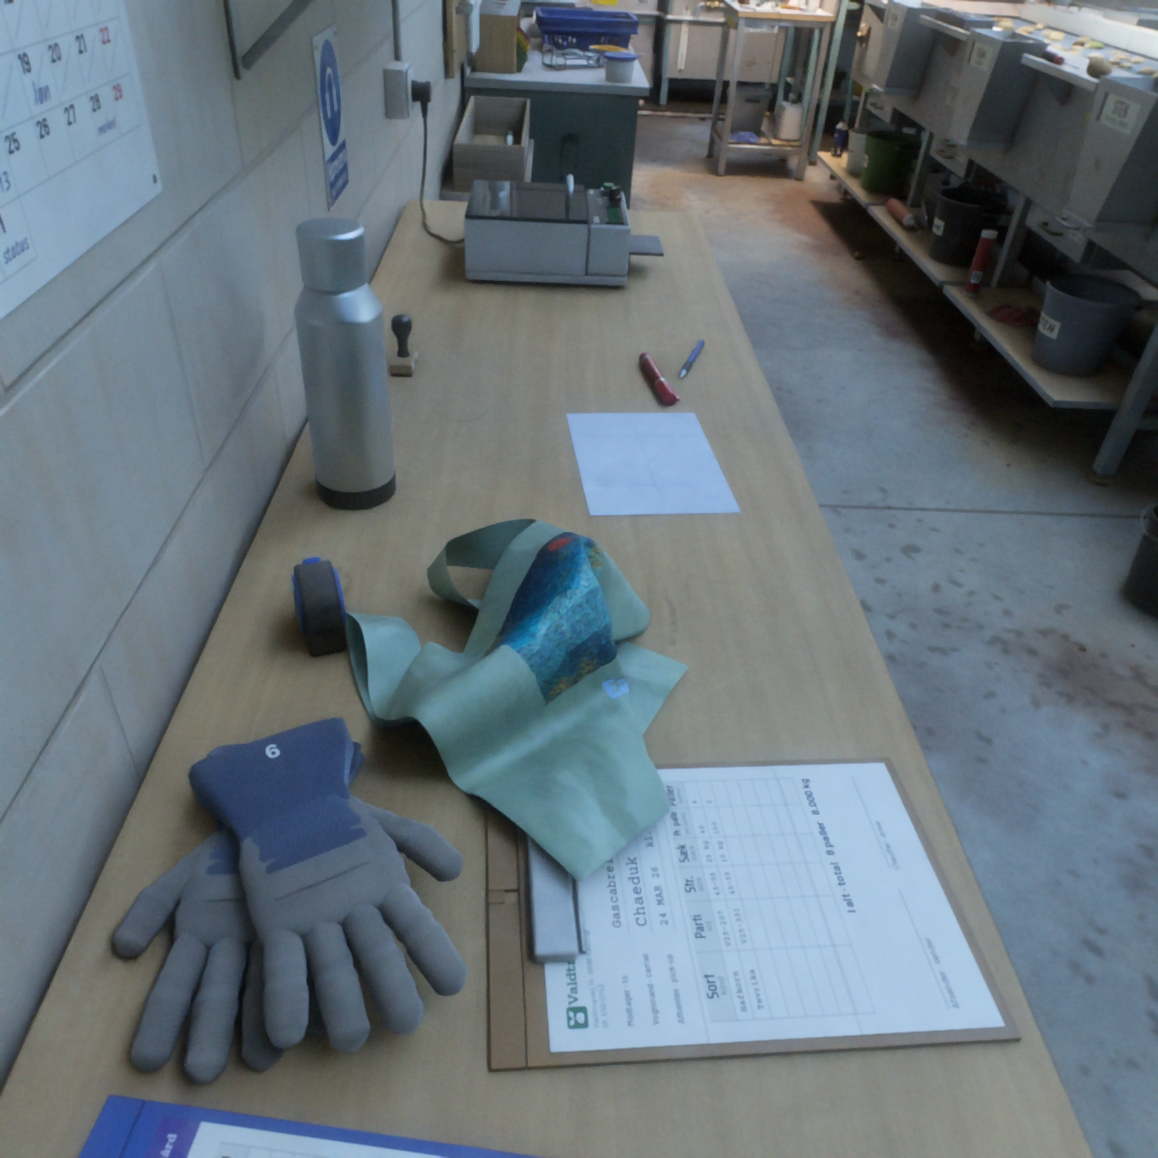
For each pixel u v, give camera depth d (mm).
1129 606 2424
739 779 708
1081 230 2723
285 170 1063
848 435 3119
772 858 652
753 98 5768
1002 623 2342
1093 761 1977
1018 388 3488
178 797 676
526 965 580
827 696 793
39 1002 577
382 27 1647
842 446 3054
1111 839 1813
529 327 1413
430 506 1001
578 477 1065
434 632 836
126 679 686
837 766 724
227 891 584
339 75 1308
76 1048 531
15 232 518
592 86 3143
